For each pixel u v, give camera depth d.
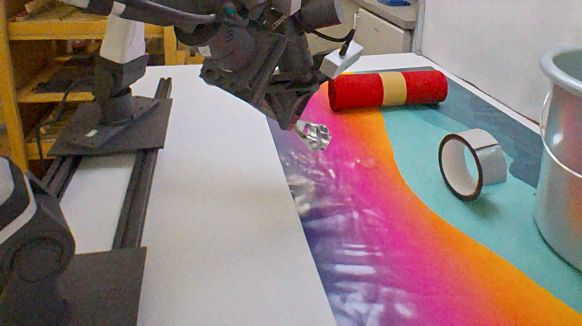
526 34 0.879
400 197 0.570
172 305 0.360
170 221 0.483
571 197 0.427
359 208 0.540
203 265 0.419
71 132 0.610
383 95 0.849
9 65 1.105
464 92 1.009
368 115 0.846
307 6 0.528
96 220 0.464
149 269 0.402
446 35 1.186
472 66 1.080
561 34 0.791
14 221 0.235
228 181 0.583
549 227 0.464
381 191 0.585
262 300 0.380
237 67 0.428
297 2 0.469
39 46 1.402
